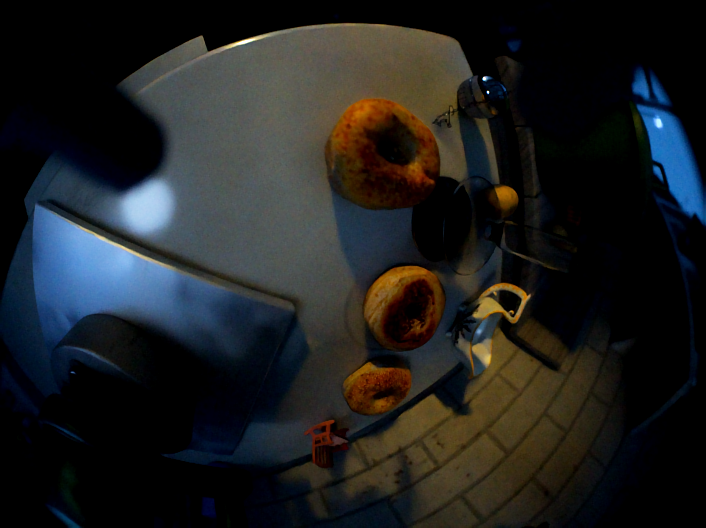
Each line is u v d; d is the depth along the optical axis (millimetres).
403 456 301
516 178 254
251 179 130
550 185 202
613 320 231
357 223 171
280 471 331
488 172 206
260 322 152
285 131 125
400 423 365
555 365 268
